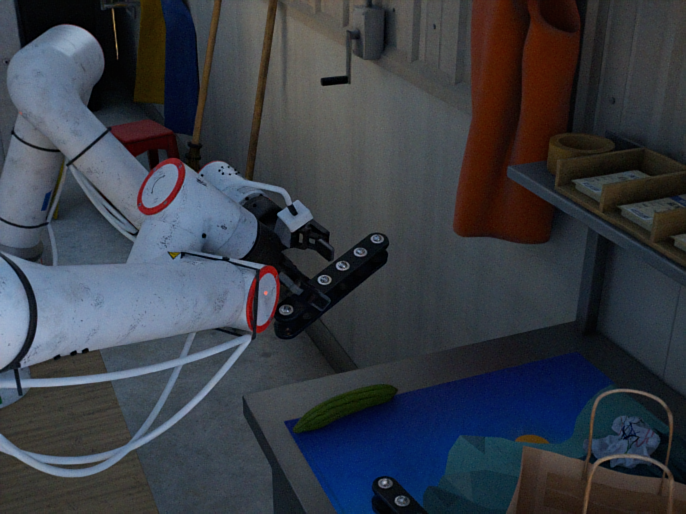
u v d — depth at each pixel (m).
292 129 3.207
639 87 1.515
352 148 2.710
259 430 1.418
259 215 1.426
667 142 1.472
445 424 1.423
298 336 3.403
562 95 1.588
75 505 1.331
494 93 1.632
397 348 2.639
